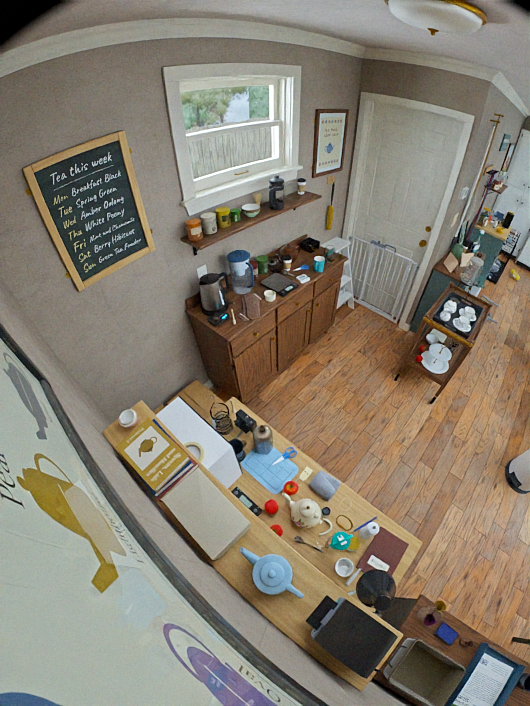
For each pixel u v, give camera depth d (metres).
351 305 3.207
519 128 2.733
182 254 1.597
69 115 0.726
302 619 0.613
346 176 2.309
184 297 1.799
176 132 1.097
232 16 0.743
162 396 2.148
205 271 1.804
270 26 0.929
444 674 0.781
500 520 1.862
